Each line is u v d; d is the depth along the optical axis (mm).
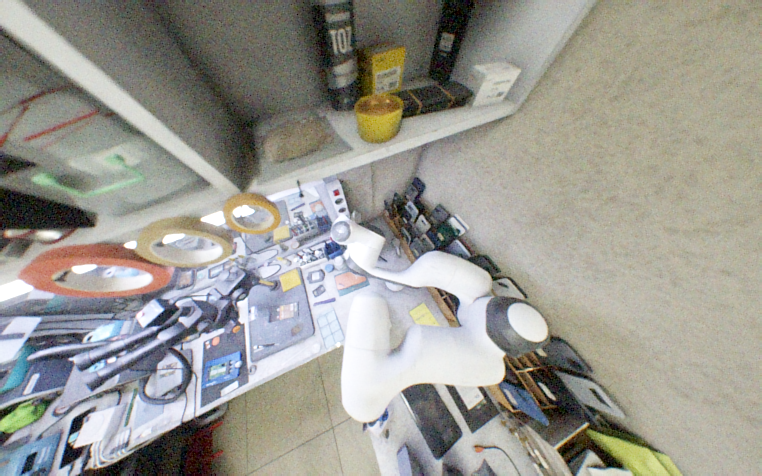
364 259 461
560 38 220
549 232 337
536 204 339
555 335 413
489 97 284
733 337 201
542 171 308
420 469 469
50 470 531
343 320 682
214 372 612
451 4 275
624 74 199
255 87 292
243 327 696
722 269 191
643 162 210
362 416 276
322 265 812
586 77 225
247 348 659
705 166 178
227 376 609
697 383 240
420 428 507
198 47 235
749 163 159
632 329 280
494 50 289
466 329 355
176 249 246
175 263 239
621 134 217
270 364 626
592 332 336
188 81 210
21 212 183
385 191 738
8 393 521
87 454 522
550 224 330
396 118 235
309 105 346
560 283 356
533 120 292
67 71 105
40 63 201
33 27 90
